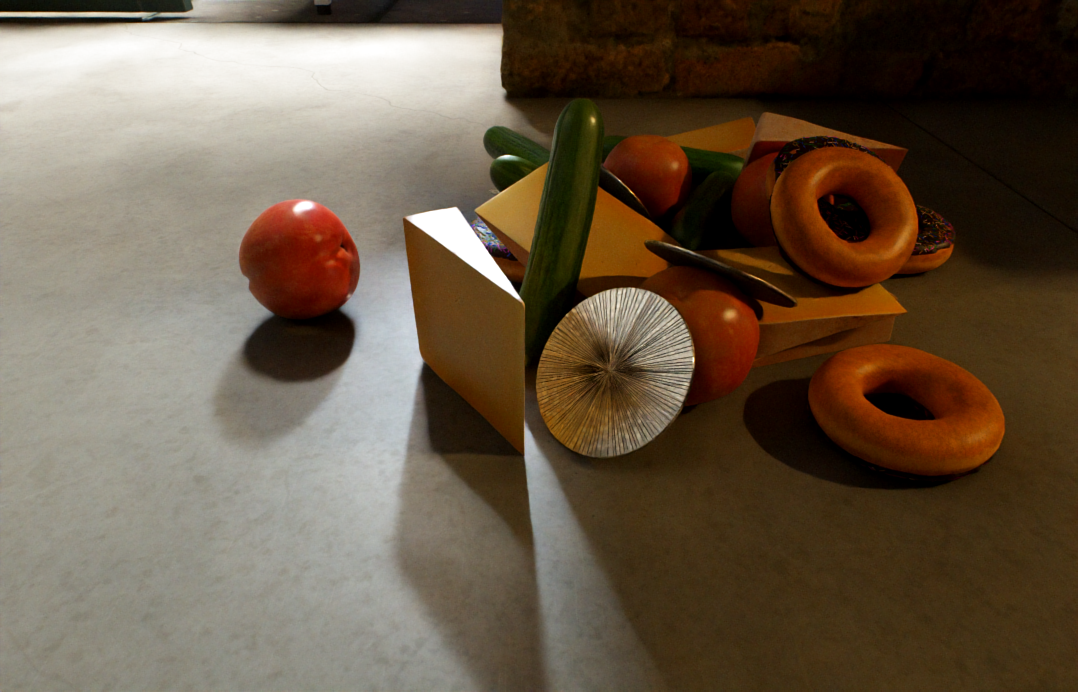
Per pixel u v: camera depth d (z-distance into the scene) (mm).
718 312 409
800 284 513
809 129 619
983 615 330
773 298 448
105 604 333
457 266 404
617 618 328
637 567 352
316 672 305
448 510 382
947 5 994
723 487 397
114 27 1490
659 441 429
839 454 420
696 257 417
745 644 317
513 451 421
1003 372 489
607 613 330
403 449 422
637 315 421
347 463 412
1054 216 711
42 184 765
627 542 365
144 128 927
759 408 455
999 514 382
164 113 983
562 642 318
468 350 429
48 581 343
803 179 496
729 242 655
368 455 417
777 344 485
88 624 324
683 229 613
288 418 445
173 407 453
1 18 1580
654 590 341
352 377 480
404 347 510
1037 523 376
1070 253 640
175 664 308
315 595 337
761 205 597
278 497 389
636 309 422
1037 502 389
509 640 318
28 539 364
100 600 335
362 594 338
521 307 362
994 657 313
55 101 1029
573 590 340
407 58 1266
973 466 391
